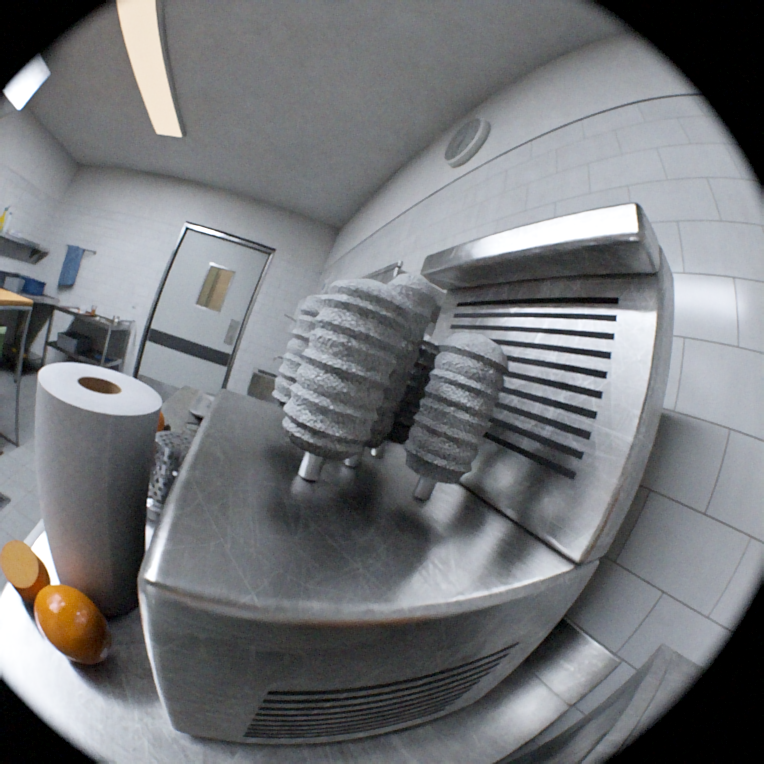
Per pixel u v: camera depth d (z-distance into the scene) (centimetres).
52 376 15.8
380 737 13.5
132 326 260.0
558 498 18.9
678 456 19.6
